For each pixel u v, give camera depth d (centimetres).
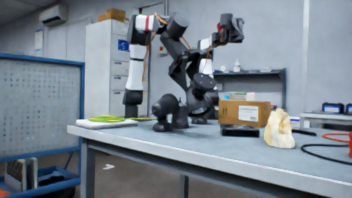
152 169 311.2
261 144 73.4
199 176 67.1
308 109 270.7
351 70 246.9
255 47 308.4
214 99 136.1
